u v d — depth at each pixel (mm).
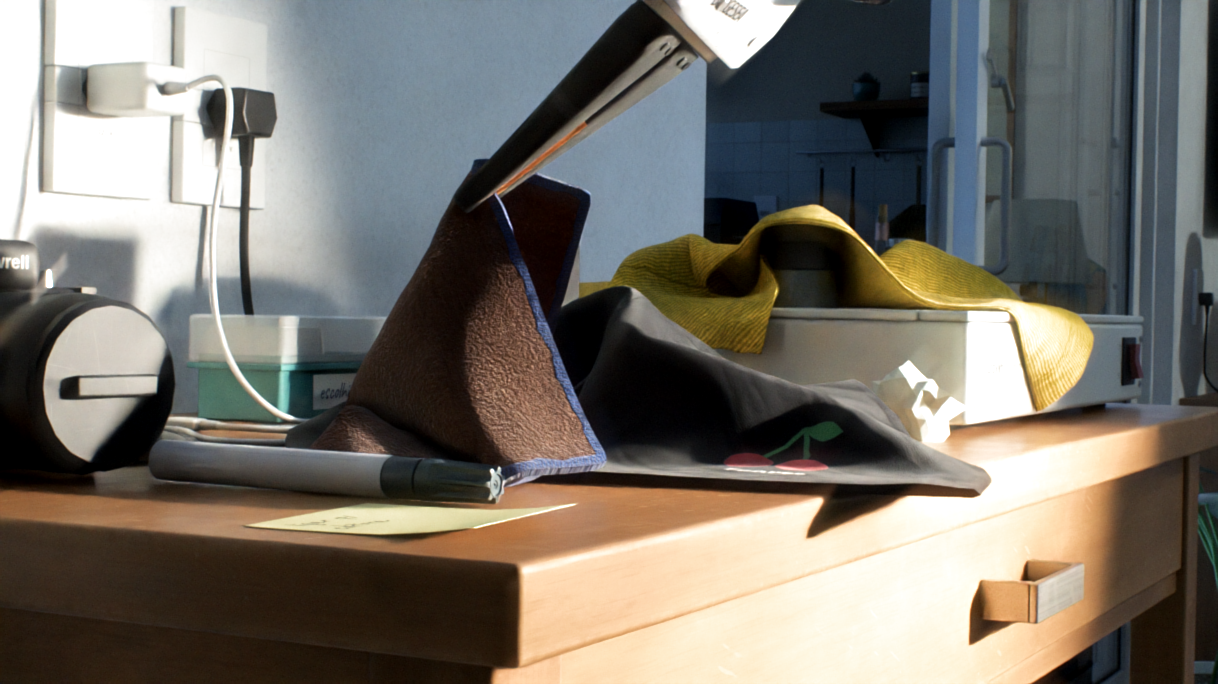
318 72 1299
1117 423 1204
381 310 1374
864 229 6098
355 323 1345
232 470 668
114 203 1123
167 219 1165
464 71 1467
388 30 1373
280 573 522
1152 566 1323
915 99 5786
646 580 553
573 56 1622
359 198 1346
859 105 5870
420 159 1414
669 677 624
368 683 543
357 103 1341
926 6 6005
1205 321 4332
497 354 713
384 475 639
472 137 1479
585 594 519
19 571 568
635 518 600
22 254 731
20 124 1054
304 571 519
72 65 1076
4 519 572
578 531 562
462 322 717
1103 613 1192
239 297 1229
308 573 518
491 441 685
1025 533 1019
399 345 725
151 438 695
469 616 494
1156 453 1207
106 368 678
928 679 873
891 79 6061
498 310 722
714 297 1156
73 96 1078
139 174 1128
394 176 1384
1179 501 1406
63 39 1070
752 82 6286
